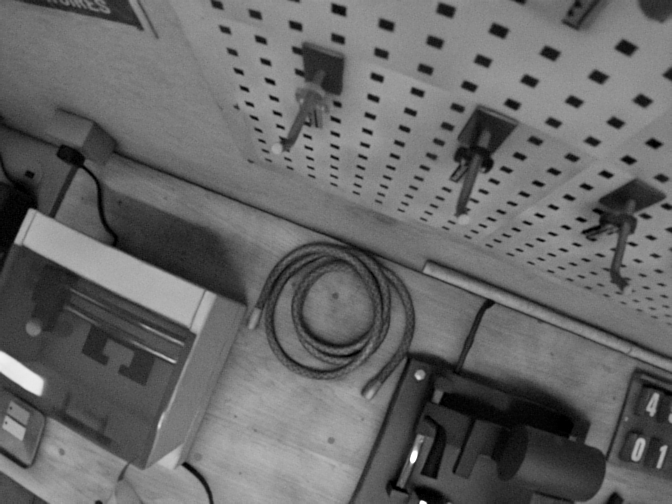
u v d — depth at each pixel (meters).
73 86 0.484
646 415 0.643
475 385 0.653
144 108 0.473
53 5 0.294
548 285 0.521
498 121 0.221
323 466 0.664
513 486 0.621
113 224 0.737
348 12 0.190
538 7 0.143
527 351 0.703
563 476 0.477
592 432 0.675
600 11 0.116
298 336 0.693
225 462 0.662
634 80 0.152
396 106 0.254
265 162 0.449
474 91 0.211
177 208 0.744
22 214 0.866
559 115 0.198
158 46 0.318
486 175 0.290
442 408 0.589
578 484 0.475
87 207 0.743
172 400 0.477
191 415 0.586
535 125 0.215
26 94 0.598
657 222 0.243
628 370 0.696
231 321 0.623
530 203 0.301
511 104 0.207
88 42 0.349
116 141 0.678
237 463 0.662
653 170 0.199
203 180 0.709
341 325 0.709
